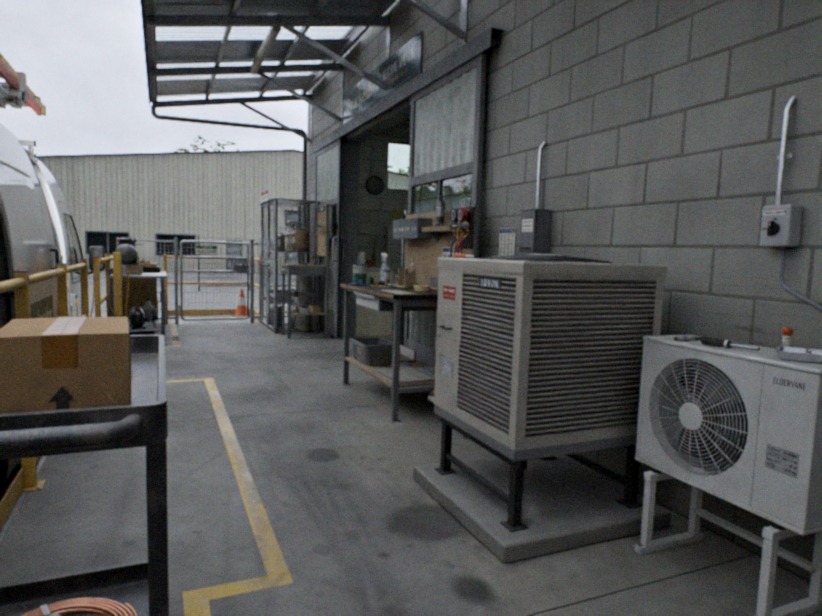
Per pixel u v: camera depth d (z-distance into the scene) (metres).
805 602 1.886
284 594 1.894
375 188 9.273
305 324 7.865
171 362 5.586
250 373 5.203
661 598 1.935
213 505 2.529
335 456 3.175
